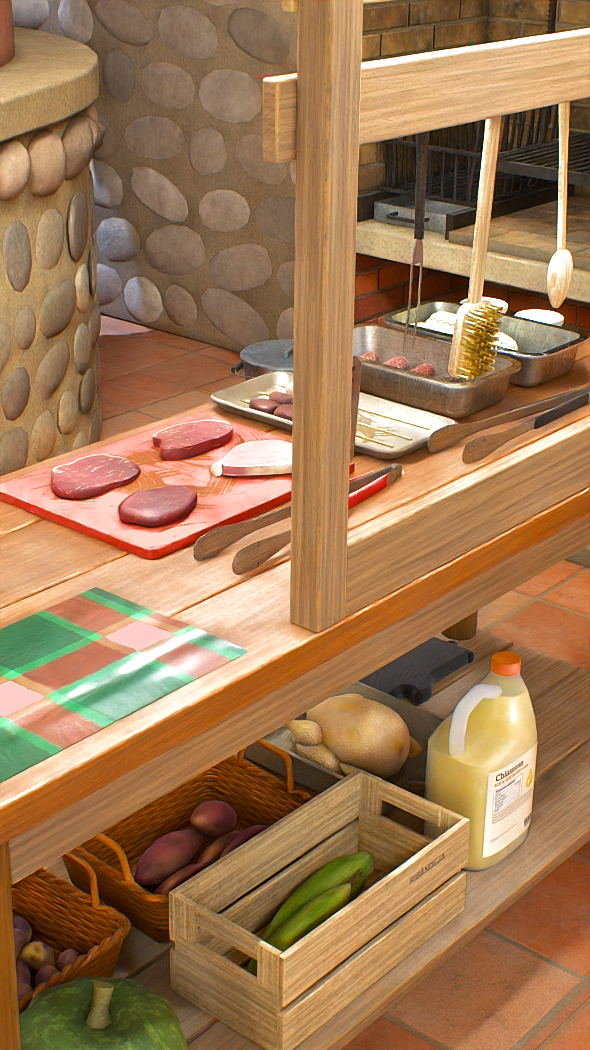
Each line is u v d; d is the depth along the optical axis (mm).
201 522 1975
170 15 5275
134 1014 1865
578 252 3735
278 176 5176
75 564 1891
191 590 1831
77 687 1617
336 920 2011
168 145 5459
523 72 1817
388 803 2472
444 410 2361
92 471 2098
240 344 5527
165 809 2443
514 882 2348
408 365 2533
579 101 4244
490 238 3853
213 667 1662
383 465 2198
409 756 2660
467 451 2192
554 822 2492
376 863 2359
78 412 4318
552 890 2757
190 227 5518
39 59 4200
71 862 2273
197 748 1676
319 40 1490
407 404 2413
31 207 3866
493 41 4364
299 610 1742
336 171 1540
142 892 2149
